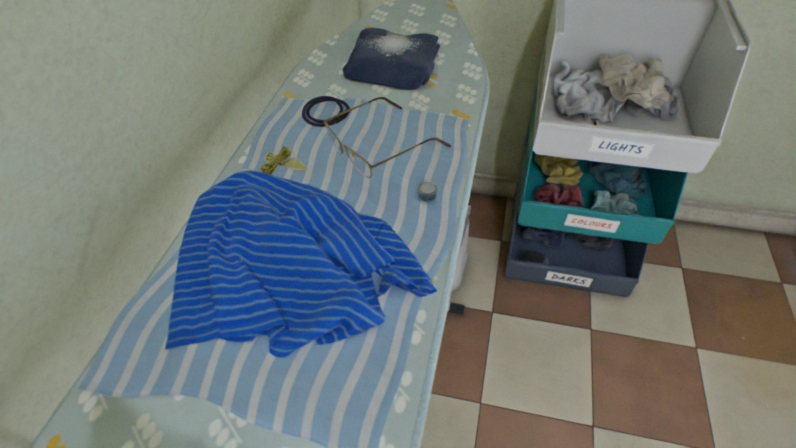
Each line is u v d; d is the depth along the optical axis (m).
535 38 1.405
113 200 0.617
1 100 0.462
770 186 1.590
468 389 1.383
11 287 0.500
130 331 0.540
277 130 0.774
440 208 0.647
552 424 1.308
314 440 0.455
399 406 0.474
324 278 0.549
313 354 0.514
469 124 0.766
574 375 1.397
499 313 1.543
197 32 0.730
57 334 0.564
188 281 0.581
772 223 1.681
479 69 0.872
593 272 1.506
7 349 0.506
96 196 0.589
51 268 0.543
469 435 1.298
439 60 0.898
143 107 0.644
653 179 1.482
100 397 0.492
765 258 1.642
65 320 0.572
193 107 0.748
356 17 1.438
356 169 0.706
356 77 0.845
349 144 0.744
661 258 1.660
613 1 1.248
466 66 0.880
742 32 1.045
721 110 1.087
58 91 0.518
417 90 0.835
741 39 1.034
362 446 0.449
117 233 0.633
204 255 0.605
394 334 0.525
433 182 0.681
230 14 0.806
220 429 0.466
